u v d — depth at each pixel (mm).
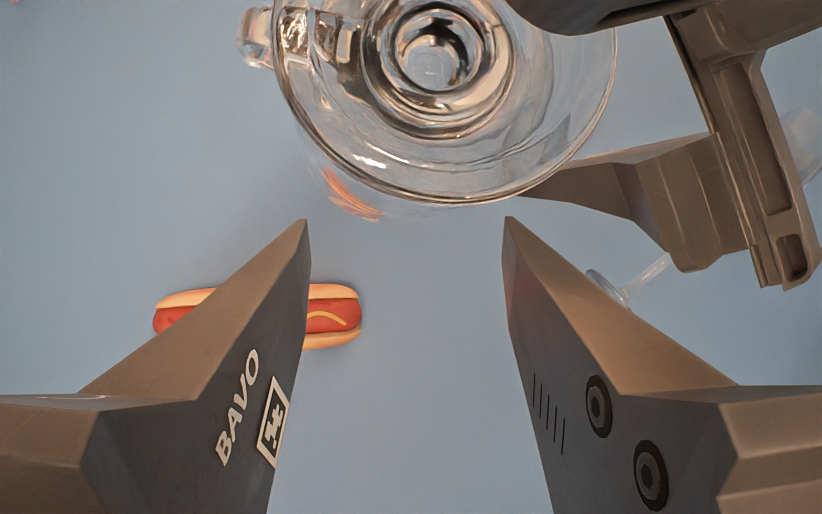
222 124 463
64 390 456
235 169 463
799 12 118
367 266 465
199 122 462
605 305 93
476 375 466
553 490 101
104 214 459
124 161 460
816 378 474
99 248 459
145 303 459
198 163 462
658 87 473
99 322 458
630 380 76
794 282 146
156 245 460
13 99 458
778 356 473
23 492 51
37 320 456
